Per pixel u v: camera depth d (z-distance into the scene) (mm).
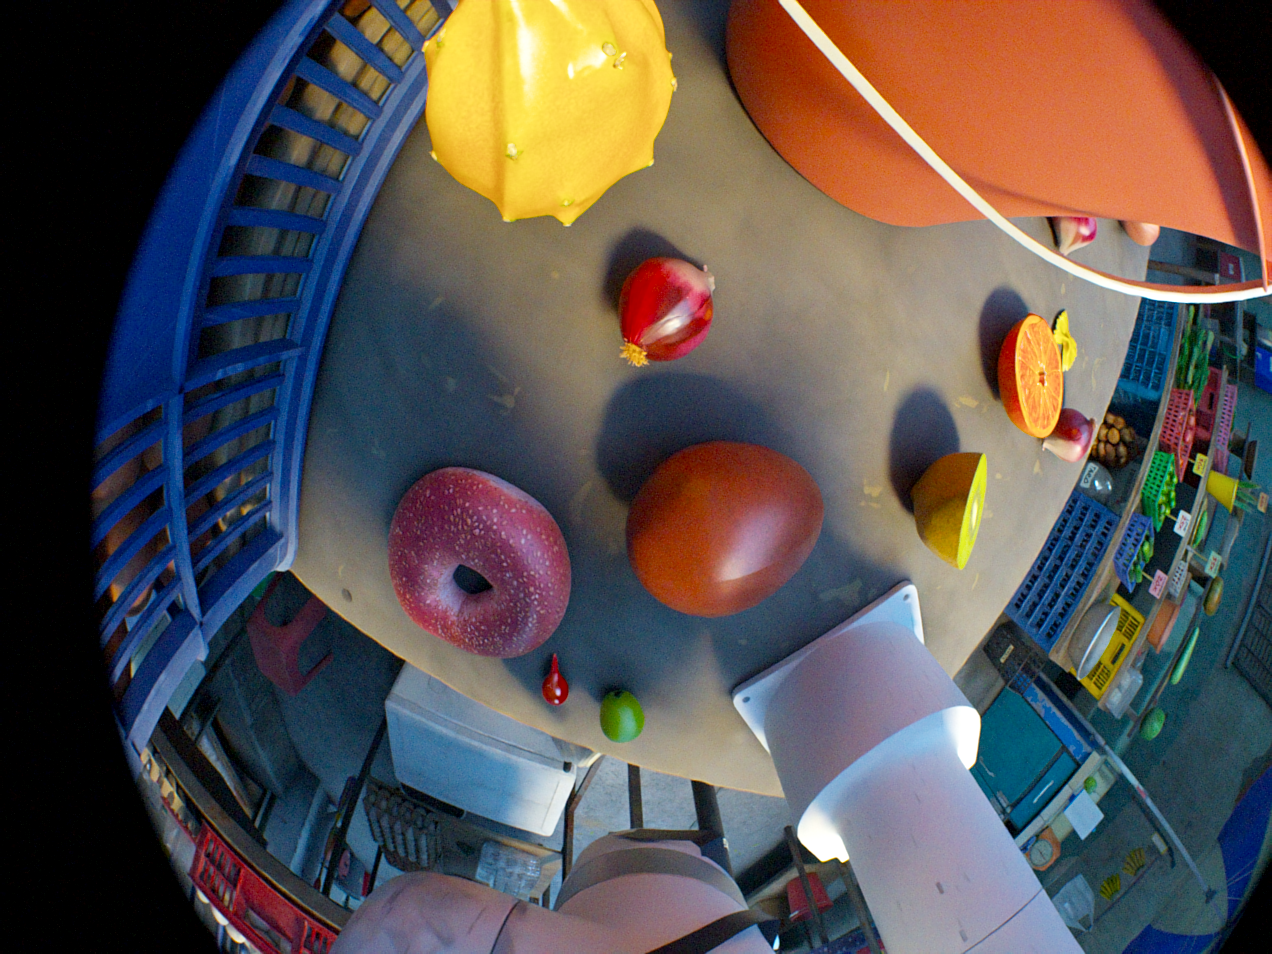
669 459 137
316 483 127
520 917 54
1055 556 1234
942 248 151
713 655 210
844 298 154
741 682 222
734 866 1958
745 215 134
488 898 55
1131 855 711
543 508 155
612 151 75
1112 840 1117
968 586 239
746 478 125
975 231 149
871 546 205
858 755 156
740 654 214
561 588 155
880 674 184
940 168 60
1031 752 1386
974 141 57
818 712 188
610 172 83
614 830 1552
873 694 176
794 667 219
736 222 135
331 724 1039
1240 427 860
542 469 156
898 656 193
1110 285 53
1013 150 51
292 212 51
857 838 151
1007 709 1627
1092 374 201
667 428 161
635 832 145
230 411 59
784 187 131
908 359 170
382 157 76
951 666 271
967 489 150
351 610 155
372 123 61
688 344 125
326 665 891
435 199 102
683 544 120
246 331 55
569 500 163
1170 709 1137
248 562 83
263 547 95
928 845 122
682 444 165
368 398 124
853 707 176
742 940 68
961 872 104
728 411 163
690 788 1496
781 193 132
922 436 187
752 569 124
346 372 116
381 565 152
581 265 130
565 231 123
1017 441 204
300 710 977
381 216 96
